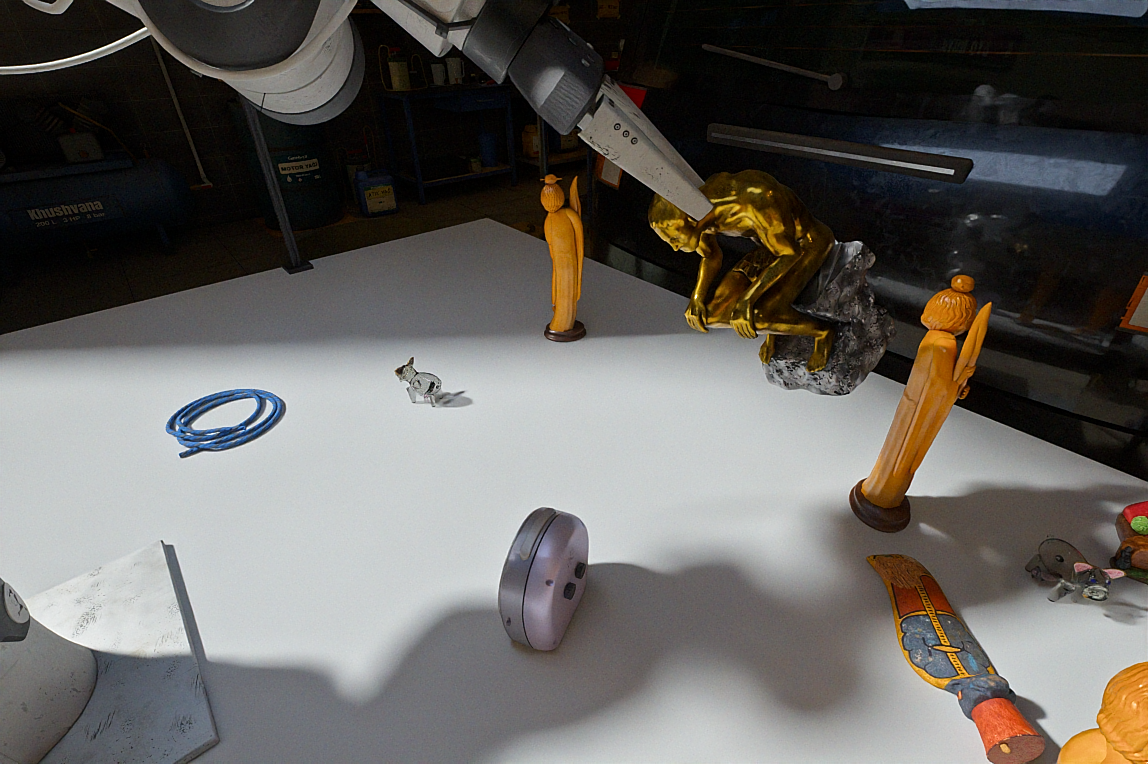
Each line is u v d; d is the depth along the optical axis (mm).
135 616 569
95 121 3442
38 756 456
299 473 763
